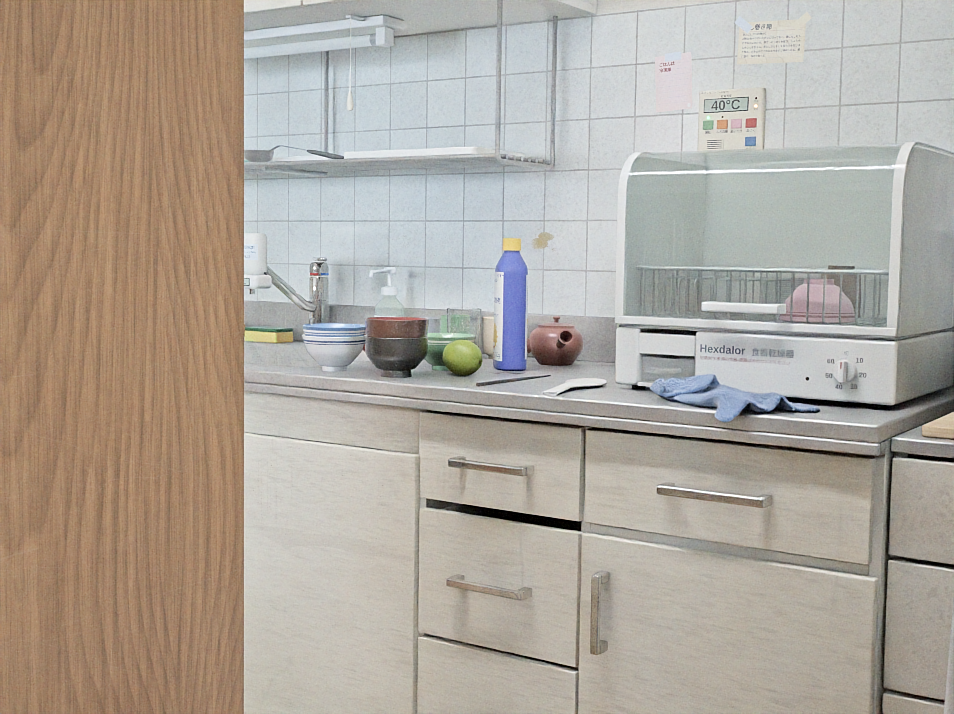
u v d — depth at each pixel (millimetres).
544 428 1907
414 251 2739
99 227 638
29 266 605
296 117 2907
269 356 2849
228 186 712
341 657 2159
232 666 736
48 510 622
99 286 640
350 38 2490
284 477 2210
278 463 2216
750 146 2283
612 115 2450
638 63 2412
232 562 731
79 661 644
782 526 1704
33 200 605
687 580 1784
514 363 2259
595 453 1860
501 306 2256
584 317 2489
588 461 1867
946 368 1980
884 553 1656
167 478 686
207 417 708
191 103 685
